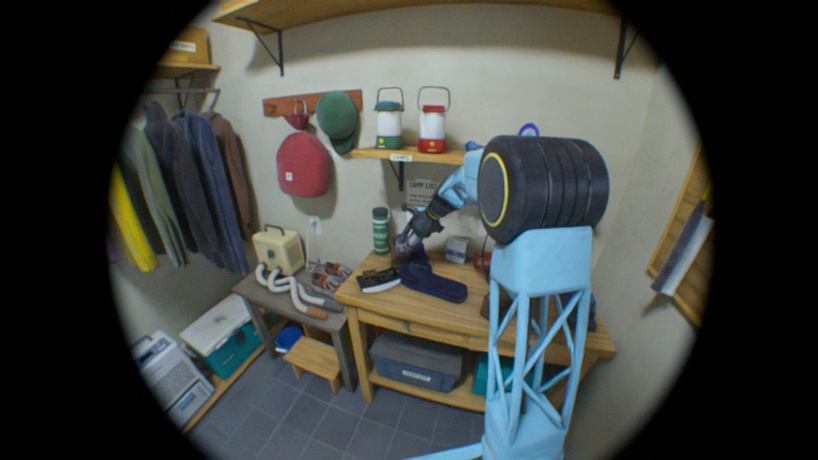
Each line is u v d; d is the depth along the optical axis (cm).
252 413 106.2
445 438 103.9
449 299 79.4
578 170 19.0
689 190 42.5
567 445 73.1
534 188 18.8
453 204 61.1
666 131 52.9
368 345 156.7
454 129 85.7
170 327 118.6
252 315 120.9
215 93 108.7
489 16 65.3
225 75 102.1
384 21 74.7
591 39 58.9
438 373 93.2
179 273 124.0
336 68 87.2
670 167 51.6
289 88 96.4
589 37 58.8
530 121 76.6
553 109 72.5
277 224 135.5
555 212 19.7
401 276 87.0
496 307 28.9
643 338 53.4
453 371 92.6
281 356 142.3
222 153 106.4
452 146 88.7
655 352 47.4
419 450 98.6
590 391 71.6
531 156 19.1
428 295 83.0
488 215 25.1
